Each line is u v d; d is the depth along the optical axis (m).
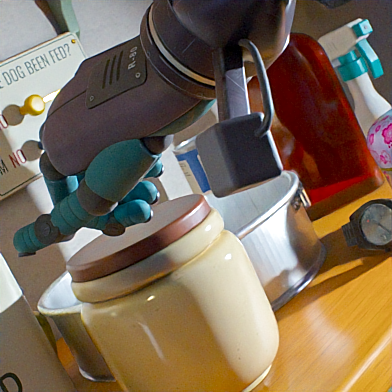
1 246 0.927
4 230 0.933
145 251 0.547
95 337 0.575
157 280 0.551
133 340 0.553
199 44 0.393
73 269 0.571
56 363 0.581
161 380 0.558
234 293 0.563
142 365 0.558
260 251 0.704
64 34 1.025
